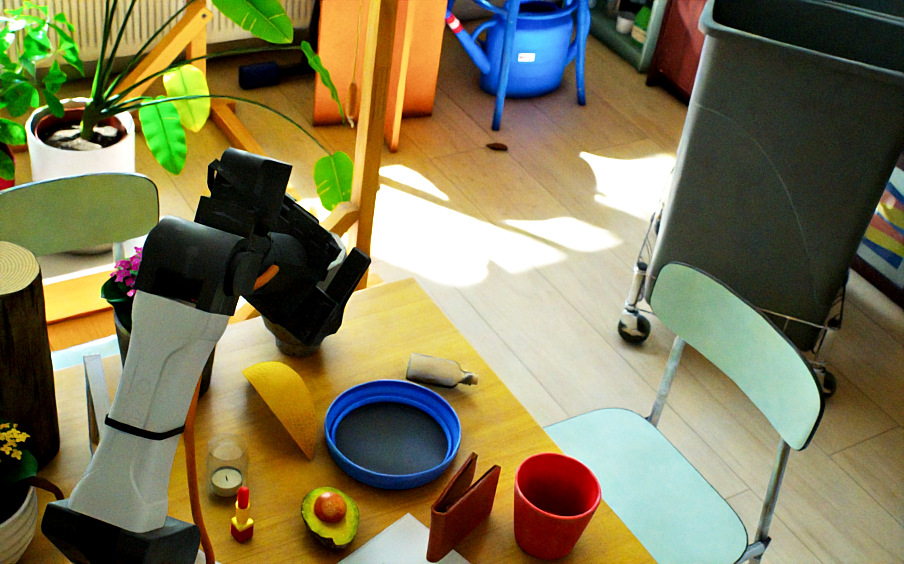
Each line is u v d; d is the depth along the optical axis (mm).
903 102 2516
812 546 2618
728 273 2880
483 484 1501
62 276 2783
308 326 1140
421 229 3346
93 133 2778
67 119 2813
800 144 2632
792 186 2694
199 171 3426
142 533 954
